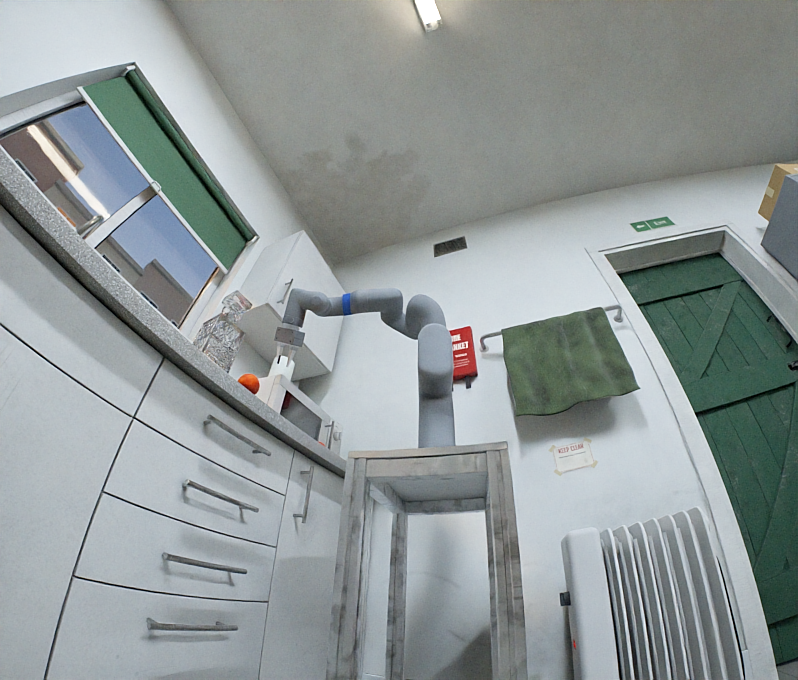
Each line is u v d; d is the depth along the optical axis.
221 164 1.498
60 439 0.323
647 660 0.392
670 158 1.684
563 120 1.640
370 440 1.443
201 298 1.419
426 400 0.855
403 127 1.774
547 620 0.749
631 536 0.637
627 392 1.011
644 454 0.944
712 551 0.463
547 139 1.754
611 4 1.049
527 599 0.815
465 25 1.274
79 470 0.338
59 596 0.242
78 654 0.225
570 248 1.731
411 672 0.768
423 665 0.775
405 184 2.086
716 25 0.949
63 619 0.232
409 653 0.815
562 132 1.702
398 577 0.725
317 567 0.799
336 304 1.172
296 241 1.629
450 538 1.044
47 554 0.252
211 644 0.424
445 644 0.803
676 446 0.903
